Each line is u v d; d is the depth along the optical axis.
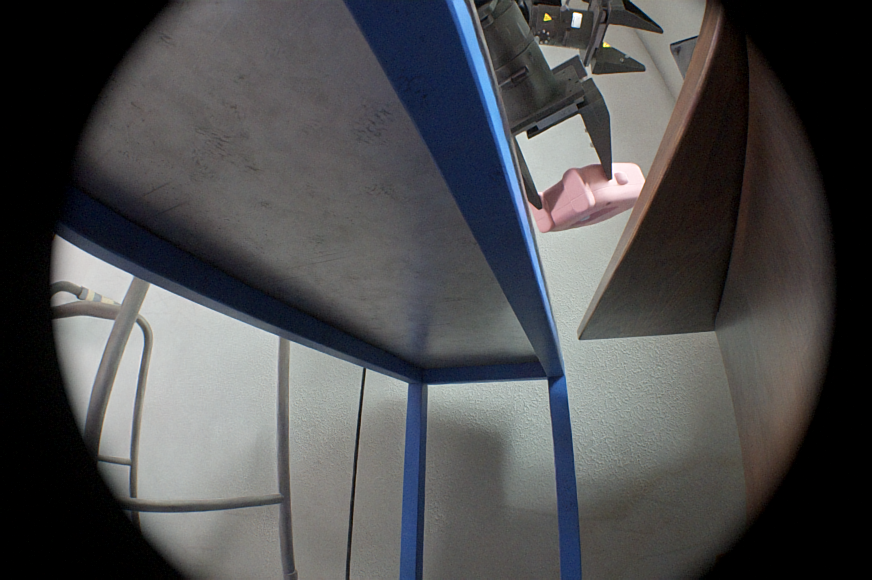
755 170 0.168
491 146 0.140
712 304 0.400
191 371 0.979
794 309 0.158
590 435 0.702
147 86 0.139
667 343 0.746
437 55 0.105
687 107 0.163
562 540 0.503
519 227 0.193
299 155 0.186
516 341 0.521
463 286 0.342
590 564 0.598
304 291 0.359
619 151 0.999
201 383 0.954
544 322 0.342
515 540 0.646
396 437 0.783
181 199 0.219
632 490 0.640
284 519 0.592
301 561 0.699
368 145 0.180
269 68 0.138
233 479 0.812
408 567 0.562
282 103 0.155
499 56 0.285
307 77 0.143
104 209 0.216
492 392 0.783
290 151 0.183
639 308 0.413
